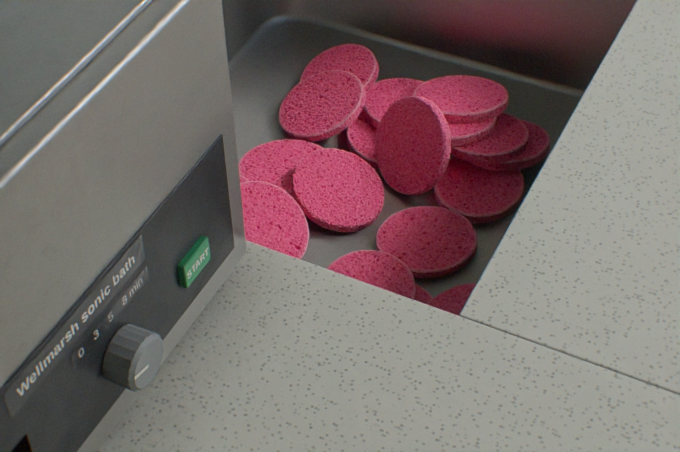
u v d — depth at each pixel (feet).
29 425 1.725
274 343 2.148
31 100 1.585
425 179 3.232
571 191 2.408
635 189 2.408
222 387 2.082
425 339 2.149
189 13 1.783
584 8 3.400
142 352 1.847
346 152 3.309
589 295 2.215
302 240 3.139
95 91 1.625
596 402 2.048
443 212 3.211
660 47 2.726
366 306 2.205
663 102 2.593
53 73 1.624
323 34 3.827
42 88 1.602
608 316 2.179
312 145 3.406
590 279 2.242
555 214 2.363
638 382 2.076
